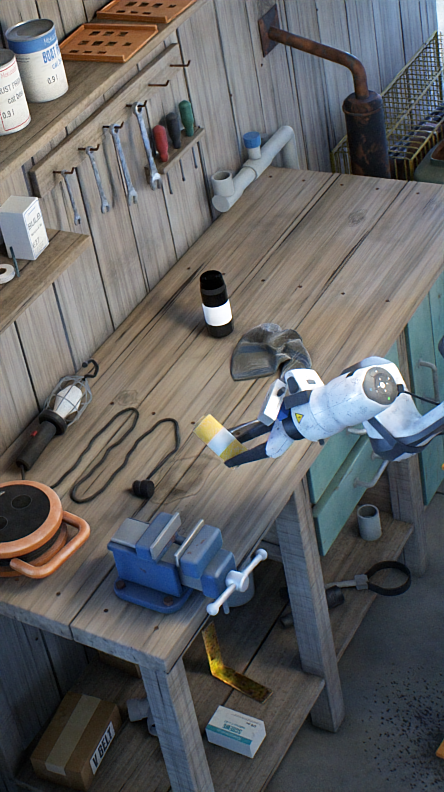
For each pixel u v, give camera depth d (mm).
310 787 3158
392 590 3321
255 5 3729
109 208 3177
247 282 3412
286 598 3402
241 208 3719
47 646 3334
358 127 3749
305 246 3487
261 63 3801
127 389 3160
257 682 3207
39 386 3157
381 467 3142
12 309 2736
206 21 3532
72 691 3313
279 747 3043
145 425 3033
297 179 3779
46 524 2721
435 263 3292
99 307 3313
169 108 3447
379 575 3394
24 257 2886
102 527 2790
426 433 2370
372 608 3557
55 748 3096
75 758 3061
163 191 3481
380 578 3386
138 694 3259
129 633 2534
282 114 3943
